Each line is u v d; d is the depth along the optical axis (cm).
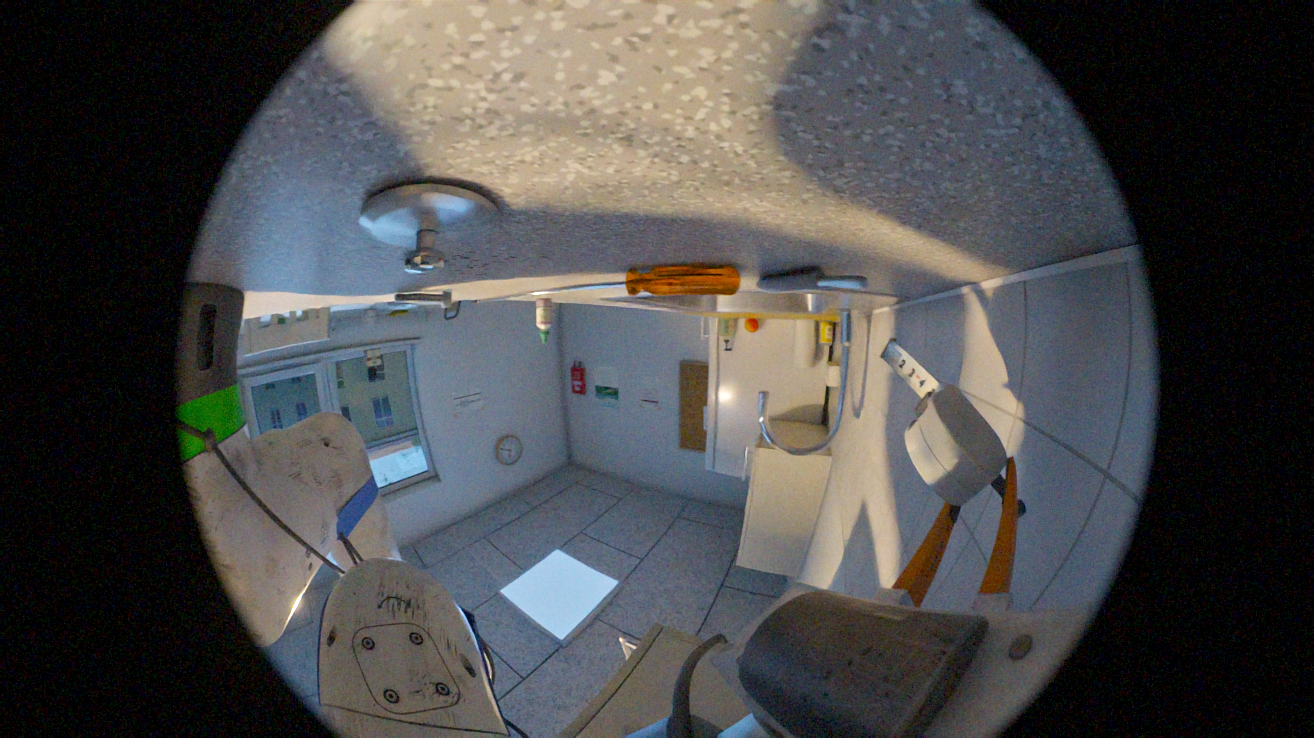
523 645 91.8
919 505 21.5
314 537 7.2
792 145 5.8
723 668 6.6
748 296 83.6
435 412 174.3
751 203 10.4
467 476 199.6
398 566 8.1
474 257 15.7
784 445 63.1
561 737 12.3
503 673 69.6
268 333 22.8
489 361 219.9
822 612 5.3
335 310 74.1
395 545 20.5
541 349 274.2
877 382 47.5
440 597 8.7
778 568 112.2
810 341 118.4
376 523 17.6
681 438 245.2
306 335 37.5
